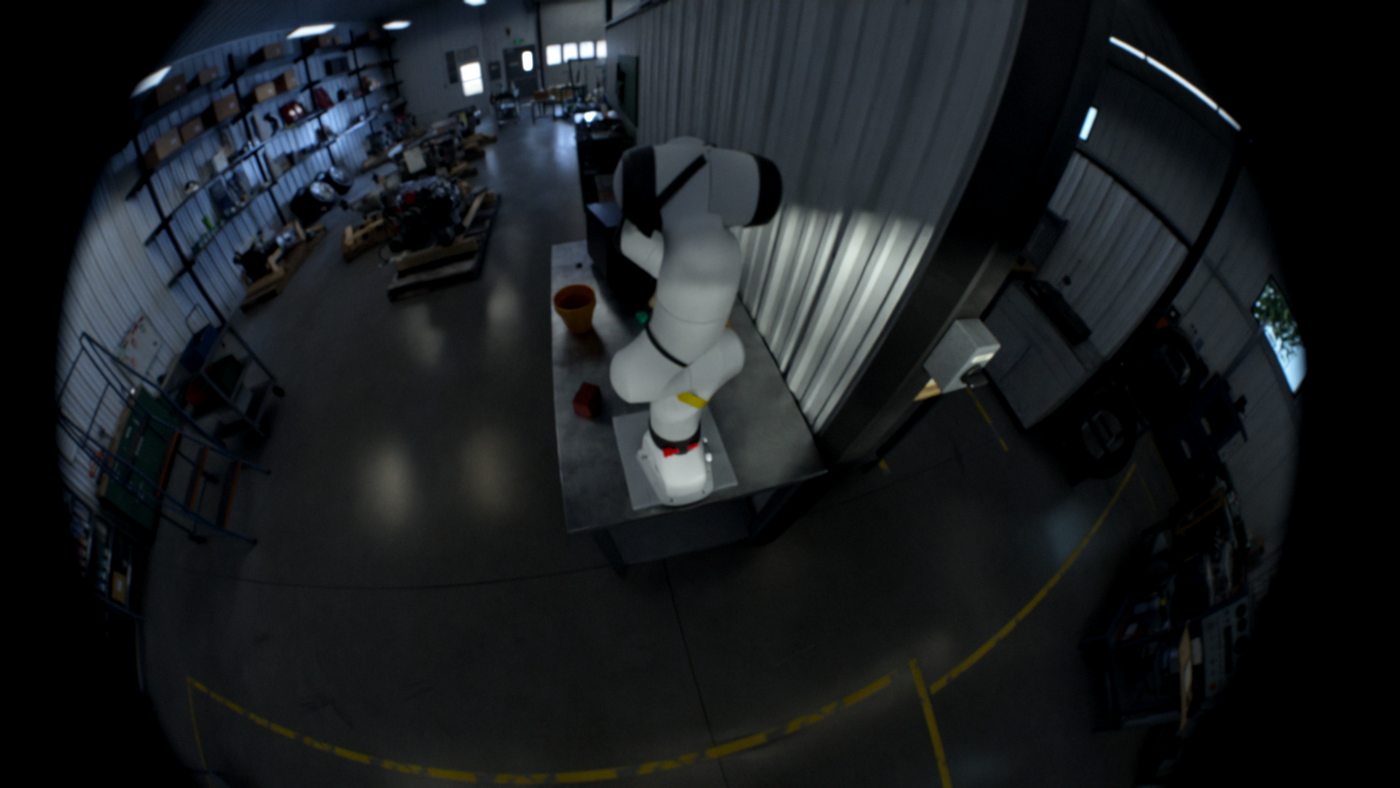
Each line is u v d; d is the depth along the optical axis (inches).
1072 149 8.90
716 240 15.65
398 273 107.50
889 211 22.88
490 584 57.71
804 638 55.29
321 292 110.06
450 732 39.10
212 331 44.33
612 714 46.21
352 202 116.52
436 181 94.30
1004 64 8.89
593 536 38.11
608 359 44.63
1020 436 84.01
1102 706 28.17
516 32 265.61
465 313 100.53
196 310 74.51
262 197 114.65
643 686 49.70
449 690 44.17
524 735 41.75
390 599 52.05
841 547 65.83
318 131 154.28
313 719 29.97
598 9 267.81
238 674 25.85
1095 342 65.66
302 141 139.71
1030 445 82.11
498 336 94.98
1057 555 60.44
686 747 43.22
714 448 37.41
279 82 78.96
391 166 223.07
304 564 50.85
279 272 110.42
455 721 40.71
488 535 63.32
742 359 26.05
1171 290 33.24
